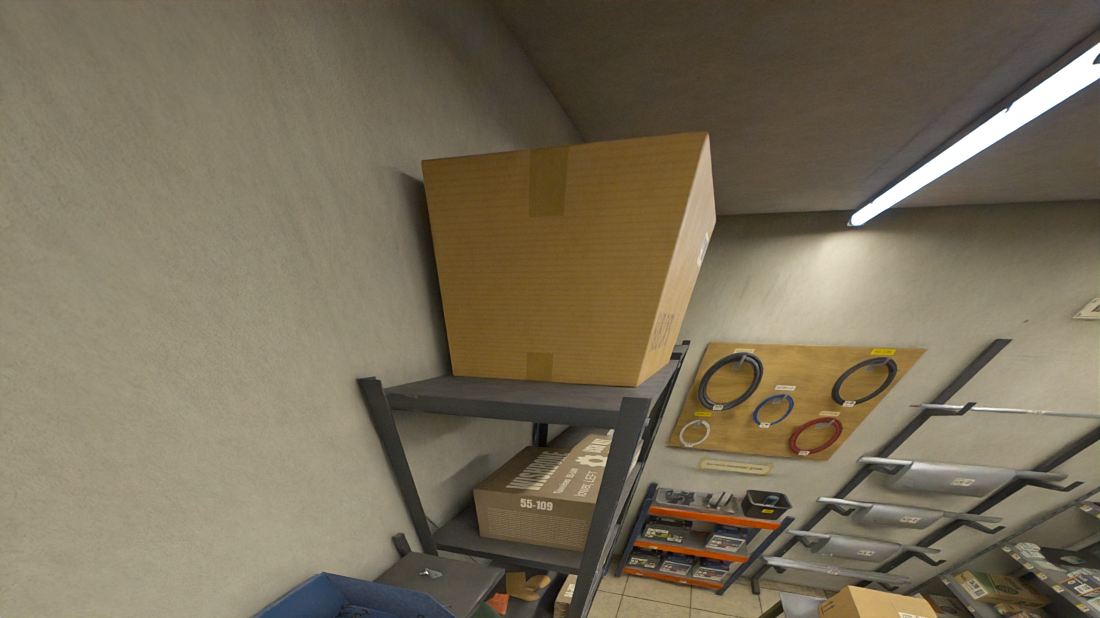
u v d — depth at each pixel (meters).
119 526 0.323
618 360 0.548
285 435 0.435
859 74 0.612
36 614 0.294
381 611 0.593
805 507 2.430
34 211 0.230
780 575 3.018
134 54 0.243
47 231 0.236
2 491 0.257
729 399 1.976
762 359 1.784
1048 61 0.574
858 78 0.622
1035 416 1.698
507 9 0.496
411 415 0.636
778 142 0.851
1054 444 1.766
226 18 0.275
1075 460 1.796
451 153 0.515
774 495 2.349
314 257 0.394
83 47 0.225
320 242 0.394
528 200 0.434
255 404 0.392
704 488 2.528
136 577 0.348
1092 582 1.678
